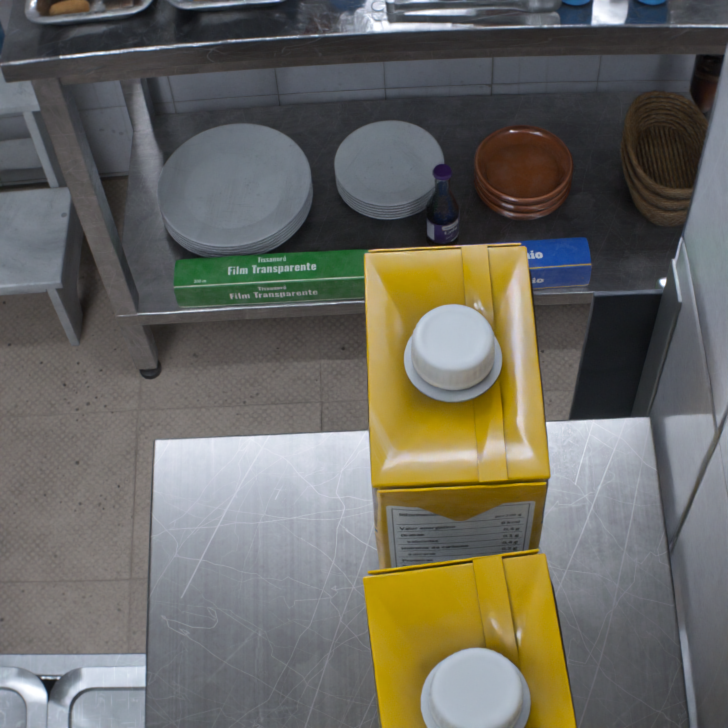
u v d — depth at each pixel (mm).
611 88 2459
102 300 2479
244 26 1626
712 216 501
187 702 575
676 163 2258
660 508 617
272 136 2307
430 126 2386
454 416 425
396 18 1627
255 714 572
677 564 603
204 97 2427
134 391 2383
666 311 596
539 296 2214
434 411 426
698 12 1632
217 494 624
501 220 2283
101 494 2286
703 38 1640
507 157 2286
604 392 699
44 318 2463
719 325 501
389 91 2444
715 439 519
